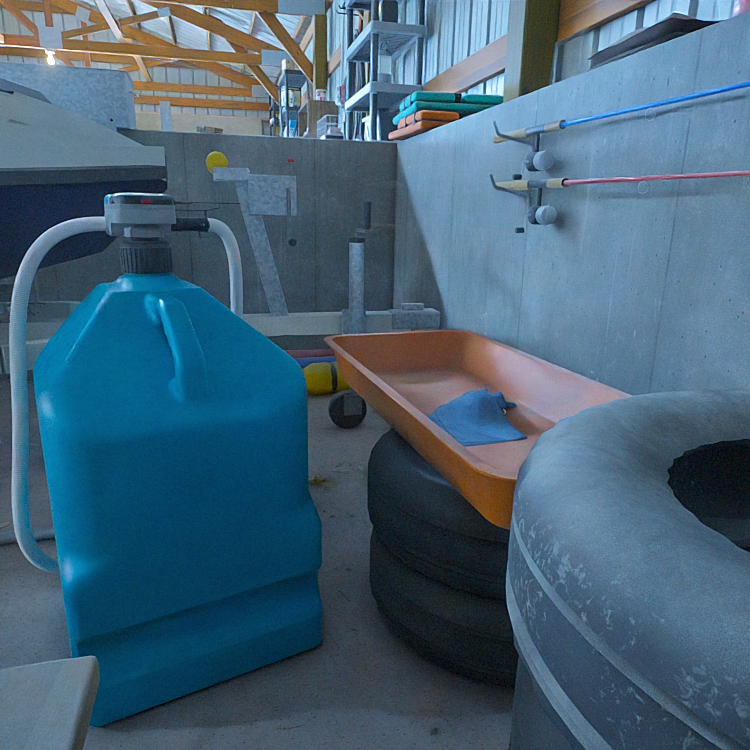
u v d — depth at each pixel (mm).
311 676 1066
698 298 1157
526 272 1800
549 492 486
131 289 1076
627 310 1361
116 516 878
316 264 3057
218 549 973
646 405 672
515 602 531
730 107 1063
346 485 1815
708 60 1105
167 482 902
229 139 2801
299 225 2985
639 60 1282
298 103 8096
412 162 2780
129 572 907
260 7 6288
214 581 984
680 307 1203
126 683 949
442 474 1026
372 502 1134
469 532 948
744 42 1029
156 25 10054
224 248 2925
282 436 985
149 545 912
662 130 1227
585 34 2107
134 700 964
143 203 1061
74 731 221
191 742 929
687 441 630
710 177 1061
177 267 2895
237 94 10954
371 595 1295
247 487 972
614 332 1410
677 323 1214
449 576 985
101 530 880
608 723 378
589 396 1230
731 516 789
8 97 1652
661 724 343
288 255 3010
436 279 2550
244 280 2989
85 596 882
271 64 8643
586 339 1520
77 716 227
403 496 1031
